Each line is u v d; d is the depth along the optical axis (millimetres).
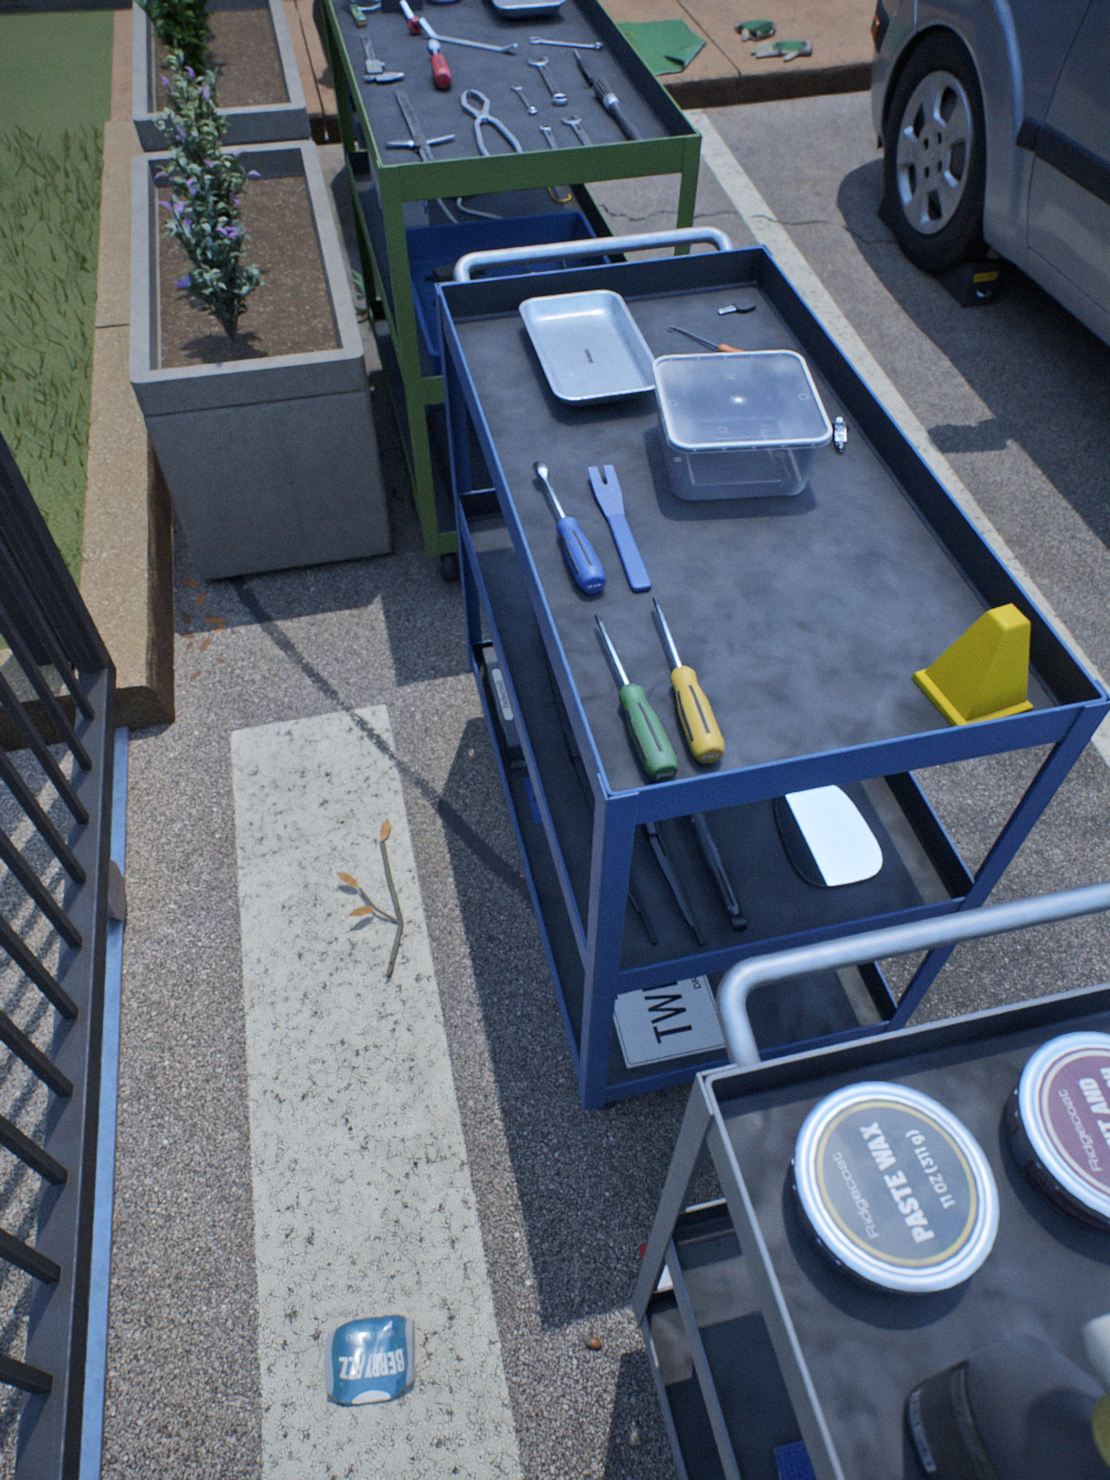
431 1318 1378
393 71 1913
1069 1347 654
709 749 917
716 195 3452
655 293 1460
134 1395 1328
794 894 1243
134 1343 1363
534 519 1155
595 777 894
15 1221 1455
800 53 3924
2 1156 1509
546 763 1367
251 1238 1439
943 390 2743
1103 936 1735
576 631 1045
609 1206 1465
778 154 3646
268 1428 1305
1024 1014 753
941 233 2973
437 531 2090
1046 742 954
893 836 1296
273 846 1840
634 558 1103
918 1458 610
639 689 962
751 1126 735
